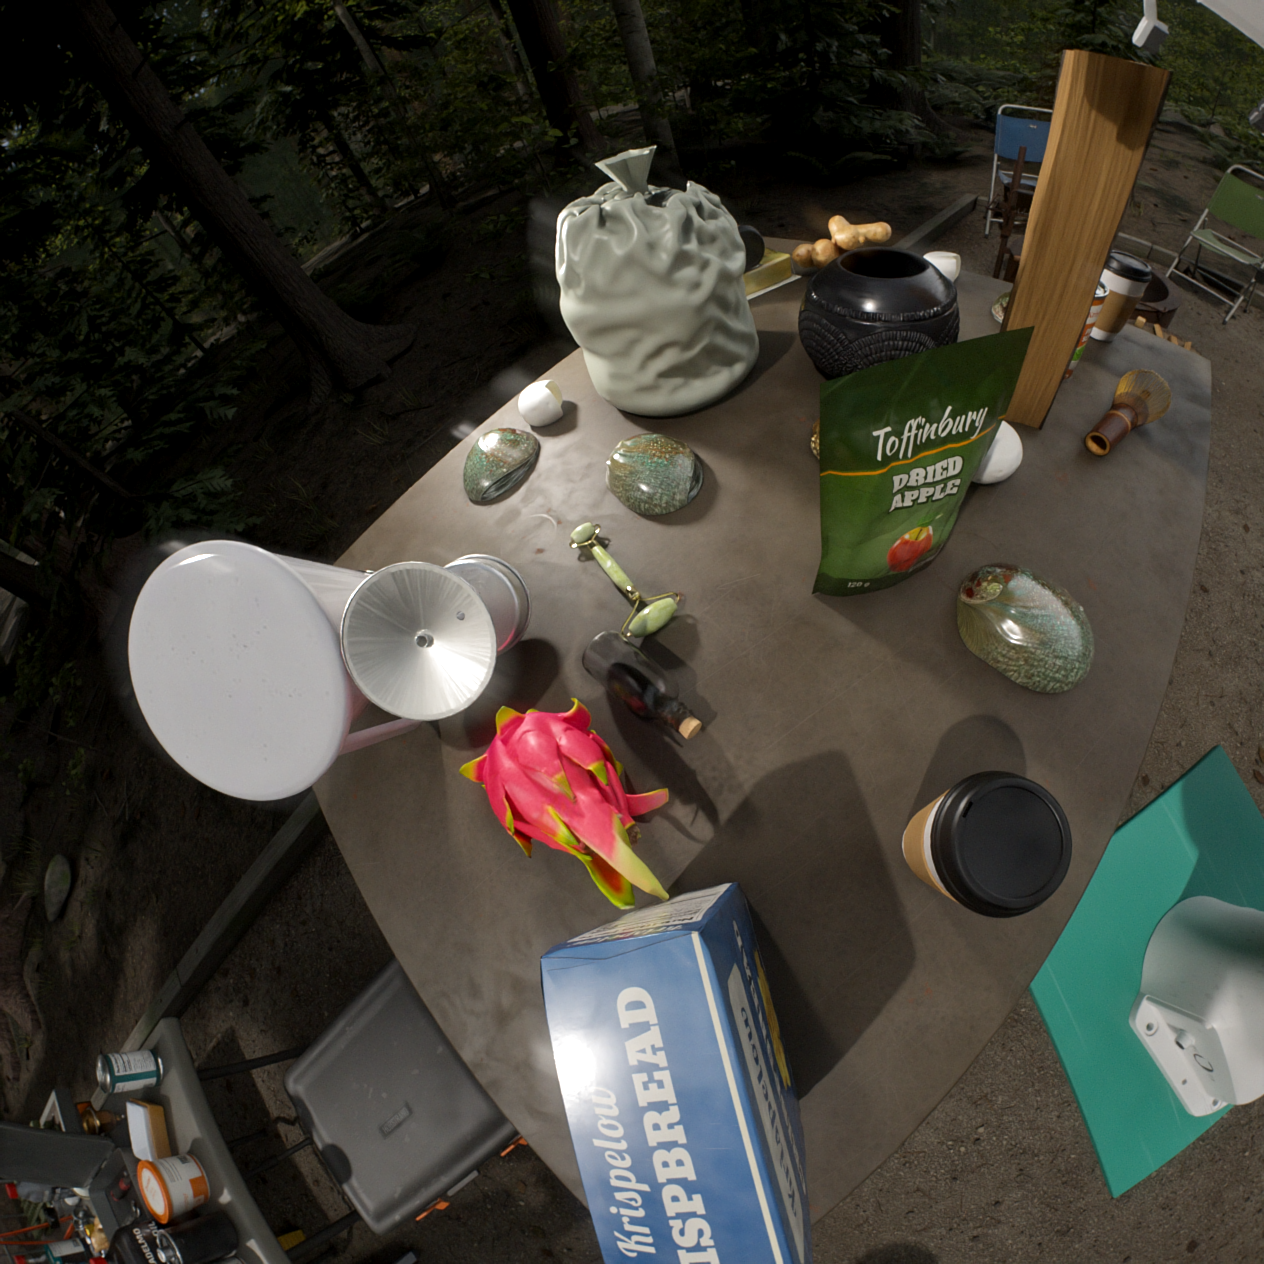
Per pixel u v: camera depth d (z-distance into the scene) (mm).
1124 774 223
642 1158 89
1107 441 311
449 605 229
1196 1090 168
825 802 274
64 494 1331
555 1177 772
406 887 312
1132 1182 152
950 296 334
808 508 383
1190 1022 179
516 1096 224
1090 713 247
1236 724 820
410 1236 694
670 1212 79
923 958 215
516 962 269
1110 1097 206
